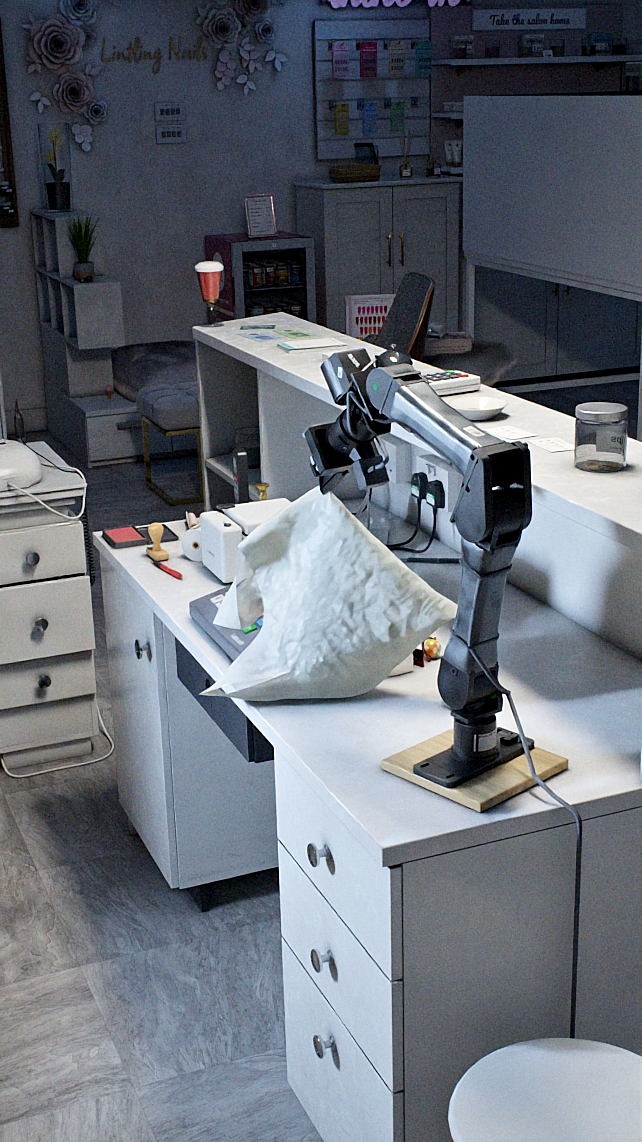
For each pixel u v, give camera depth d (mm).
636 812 2016
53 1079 2623
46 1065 2662
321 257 7547
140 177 7430
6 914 3153
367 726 2221
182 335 7759
